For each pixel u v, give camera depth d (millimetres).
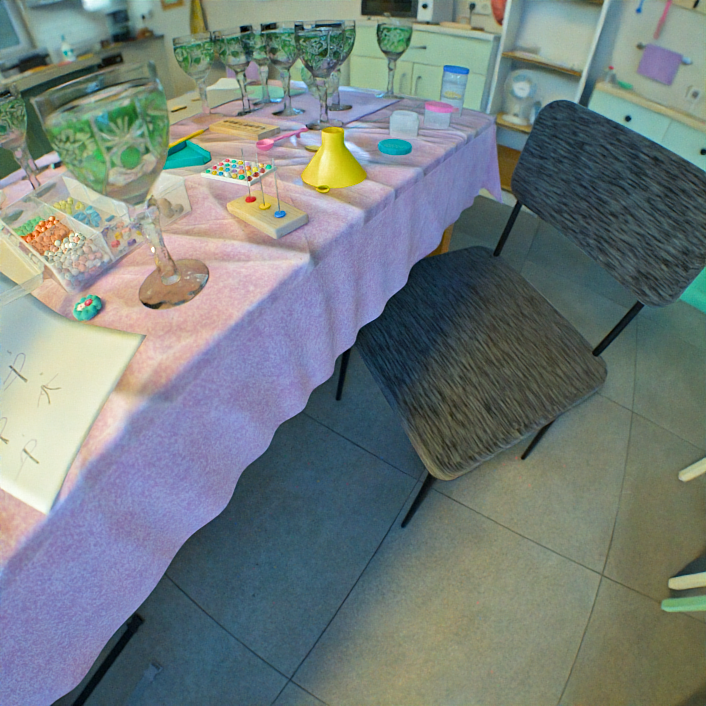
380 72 1590
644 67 1129
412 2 1276
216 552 790
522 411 540
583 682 574
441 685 605
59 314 253
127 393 217
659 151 399
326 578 765
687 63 1023
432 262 768
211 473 310
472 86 1414
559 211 600
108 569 226
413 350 614
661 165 403
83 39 2229
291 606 720
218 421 297
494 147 722
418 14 1309
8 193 469
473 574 766
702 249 384
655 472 903
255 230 335
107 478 203
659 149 398
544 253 1591
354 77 1681
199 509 310
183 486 277
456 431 519
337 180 387
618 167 468
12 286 227
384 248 445
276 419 400
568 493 885
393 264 499
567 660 613
